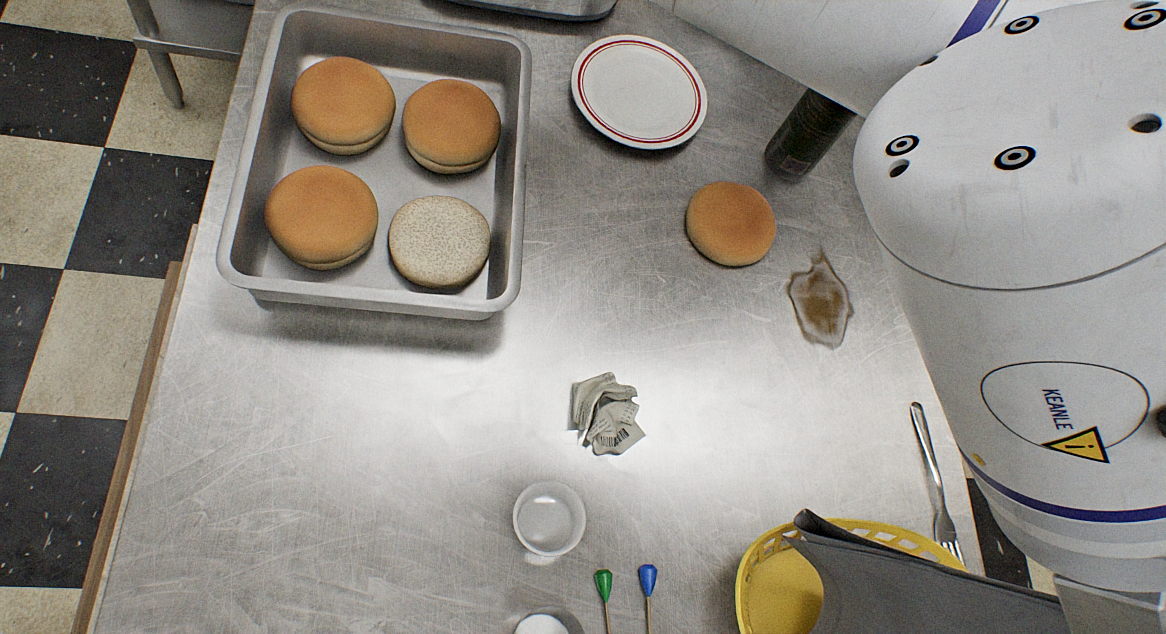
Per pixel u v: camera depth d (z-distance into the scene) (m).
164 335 0.827
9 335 1.522
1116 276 0.197
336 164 0.792
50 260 1.599
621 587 0.675
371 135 0.778
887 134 0.235
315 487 0.660
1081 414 0.230
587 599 0.665
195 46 1.602
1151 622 0.307
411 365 0.721
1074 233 0.191
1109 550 0.271
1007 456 0.262
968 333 0.230
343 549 0.644
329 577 0.633
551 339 0.760
